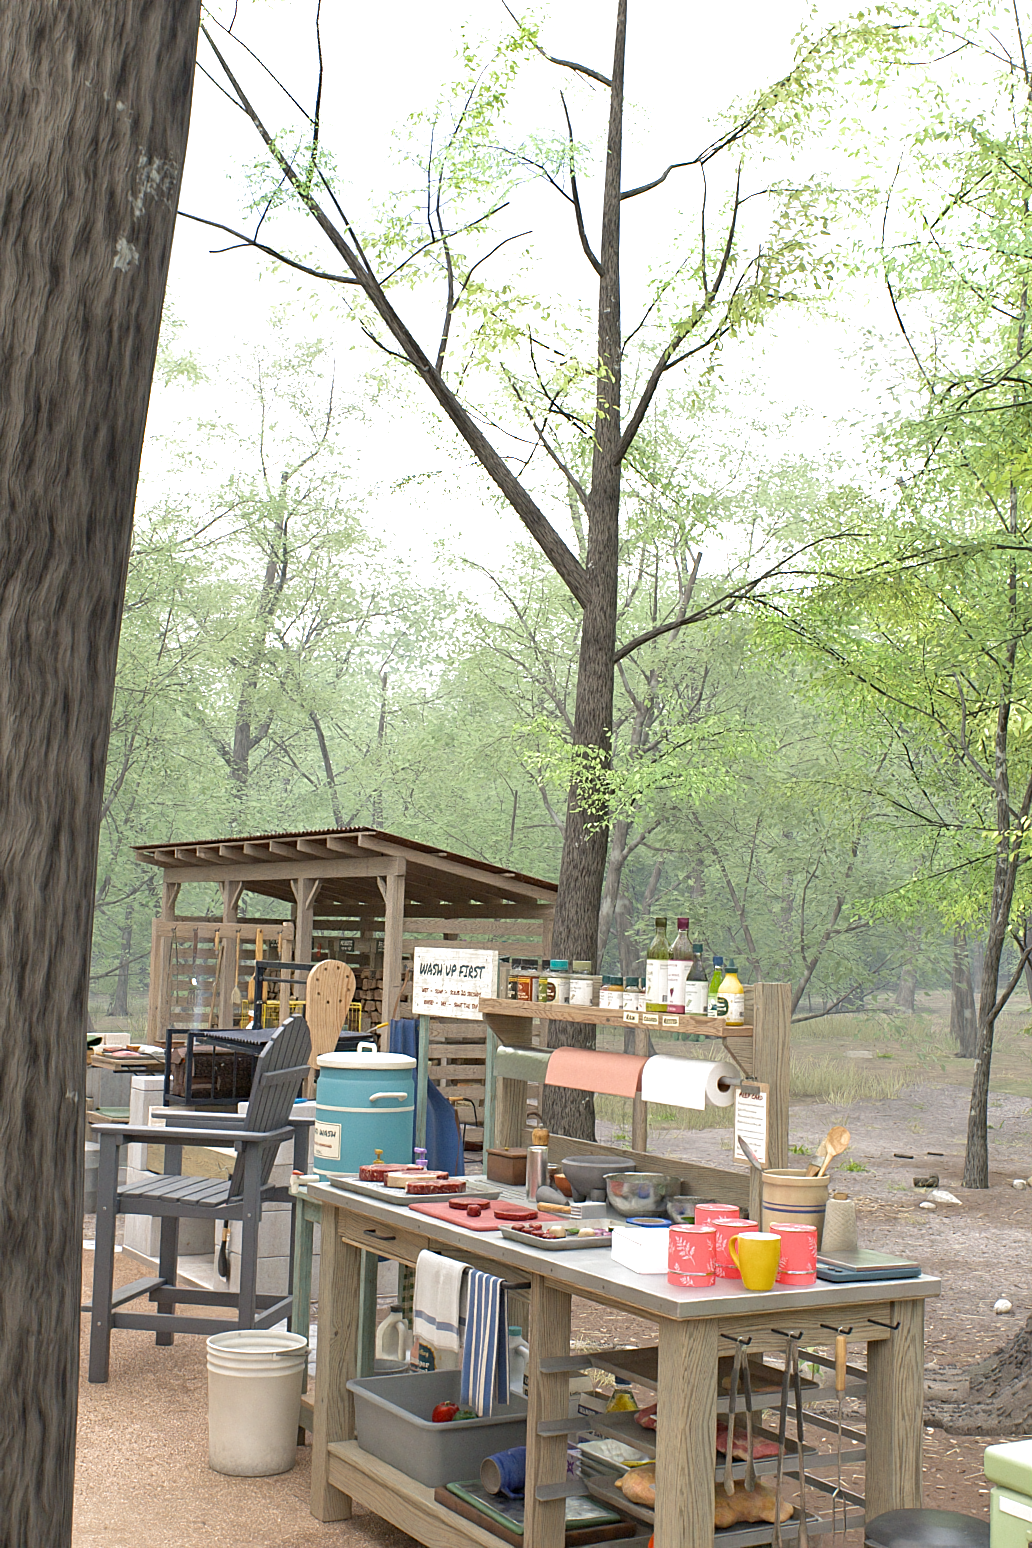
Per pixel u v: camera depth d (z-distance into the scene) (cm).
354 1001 1615.2
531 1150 499.7
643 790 1190.6
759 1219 444.5
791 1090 1929.2
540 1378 418.8
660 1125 1528.3
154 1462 561.5
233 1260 797.1
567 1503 448.0
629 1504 403.8
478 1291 432.6
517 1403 501.1
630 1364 425.0
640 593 2630.1
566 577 1331.5
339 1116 574.4
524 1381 518.3
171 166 143.7
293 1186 573.9
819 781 1633.5
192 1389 652.7
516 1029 555.9
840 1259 403.9
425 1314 453.0
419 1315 456.5
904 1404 399.1
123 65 139.5
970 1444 610.9
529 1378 420.9
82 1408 622.4
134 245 140.5
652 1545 402.2
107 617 139.1
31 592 133.0
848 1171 1353.4
